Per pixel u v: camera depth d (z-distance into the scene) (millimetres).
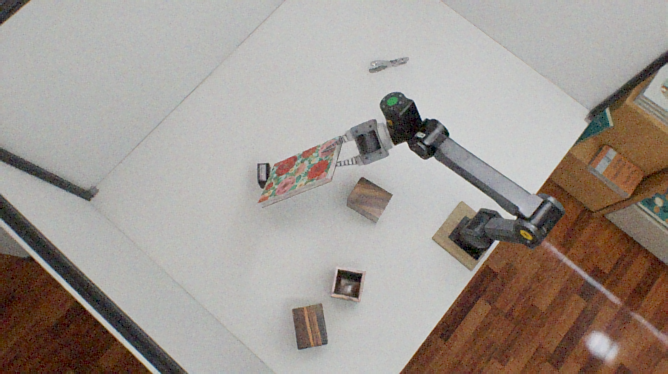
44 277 2185
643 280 2269
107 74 1117
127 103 1248
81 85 1074
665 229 2040
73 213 1094
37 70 951
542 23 1347
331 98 1470
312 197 1392
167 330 867
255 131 1436
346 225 1376
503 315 2209
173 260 1336
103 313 681
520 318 2208
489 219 1224
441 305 1330
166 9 1133
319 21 1533
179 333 909
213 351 986
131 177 1390
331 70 1493
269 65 1490
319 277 1337
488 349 2170
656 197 2010
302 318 1235
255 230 1364
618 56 1256
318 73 1489
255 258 1345
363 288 1334
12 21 840
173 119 1437
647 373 2167
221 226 1363
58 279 690
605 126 1865
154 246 1344
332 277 1339
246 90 1467
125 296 850
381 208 1312
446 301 1333
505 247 2286
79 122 1149
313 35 1520
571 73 1419
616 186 1998
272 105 1458
